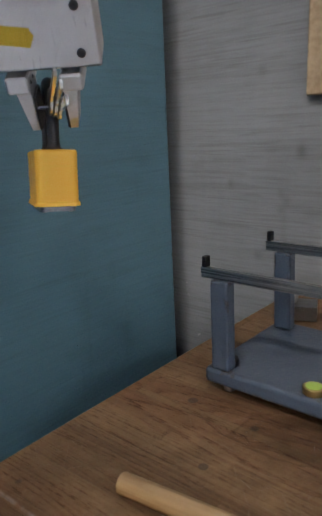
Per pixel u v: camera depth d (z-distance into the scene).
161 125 0.960
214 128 0.970
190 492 0.440
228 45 0.919
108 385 0.933
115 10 0.845
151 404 0.575
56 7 0.339
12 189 0.738
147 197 0.953
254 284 0.532
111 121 0.865
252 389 0.554
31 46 0.354
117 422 0.544
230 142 0.955
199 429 0.525
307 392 0.517
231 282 0.550
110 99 0.858
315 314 0.774
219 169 0.981
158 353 1.031
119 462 0.482
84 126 0.823
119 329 0.938
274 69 0.874
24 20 0.343
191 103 0.992
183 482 0.452
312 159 0.863
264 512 0.415
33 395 0.809
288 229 0.916
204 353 0.691
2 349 0.756
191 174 1.025
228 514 0.389
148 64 0.916
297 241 0.910
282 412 0.549
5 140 0.721
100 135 0.850
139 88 0.906
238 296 1.013
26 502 0.439
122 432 0.527
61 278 0.823
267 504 0.423
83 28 0.347
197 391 0.597
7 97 0.716
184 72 0.988
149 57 0.916
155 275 0.996
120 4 0.852
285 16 0.845
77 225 0.835
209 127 0.977
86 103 0.821
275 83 0.877
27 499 0.443
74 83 0.372
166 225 1.004
